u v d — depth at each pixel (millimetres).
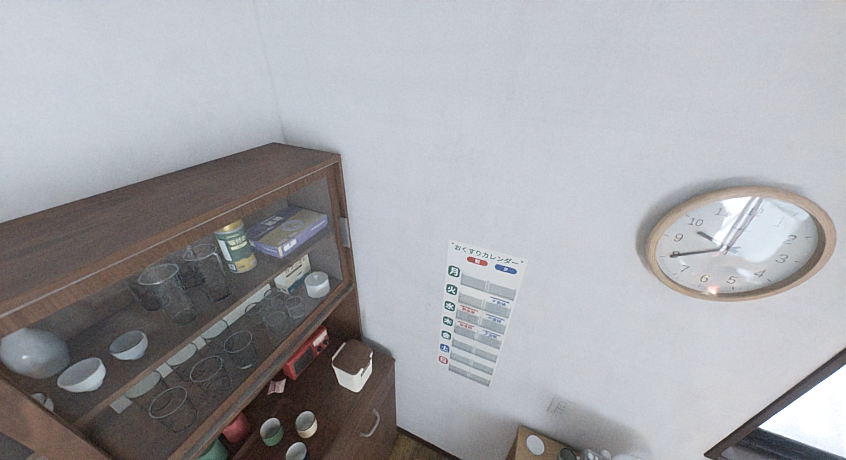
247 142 893
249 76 850
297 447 989
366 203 1007
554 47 588
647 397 918
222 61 773
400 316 1245
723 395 808
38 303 397
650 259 670
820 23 442
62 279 400
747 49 485
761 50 479
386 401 1390
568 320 898
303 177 793
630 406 964
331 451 1028
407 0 654
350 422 1109
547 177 717
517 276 895
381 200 972
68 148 560
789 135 513
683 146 580
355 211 1048
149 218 534
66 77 536
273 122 960
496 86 665
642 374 883
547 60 603
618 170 647
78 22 534
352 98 831
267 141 957
